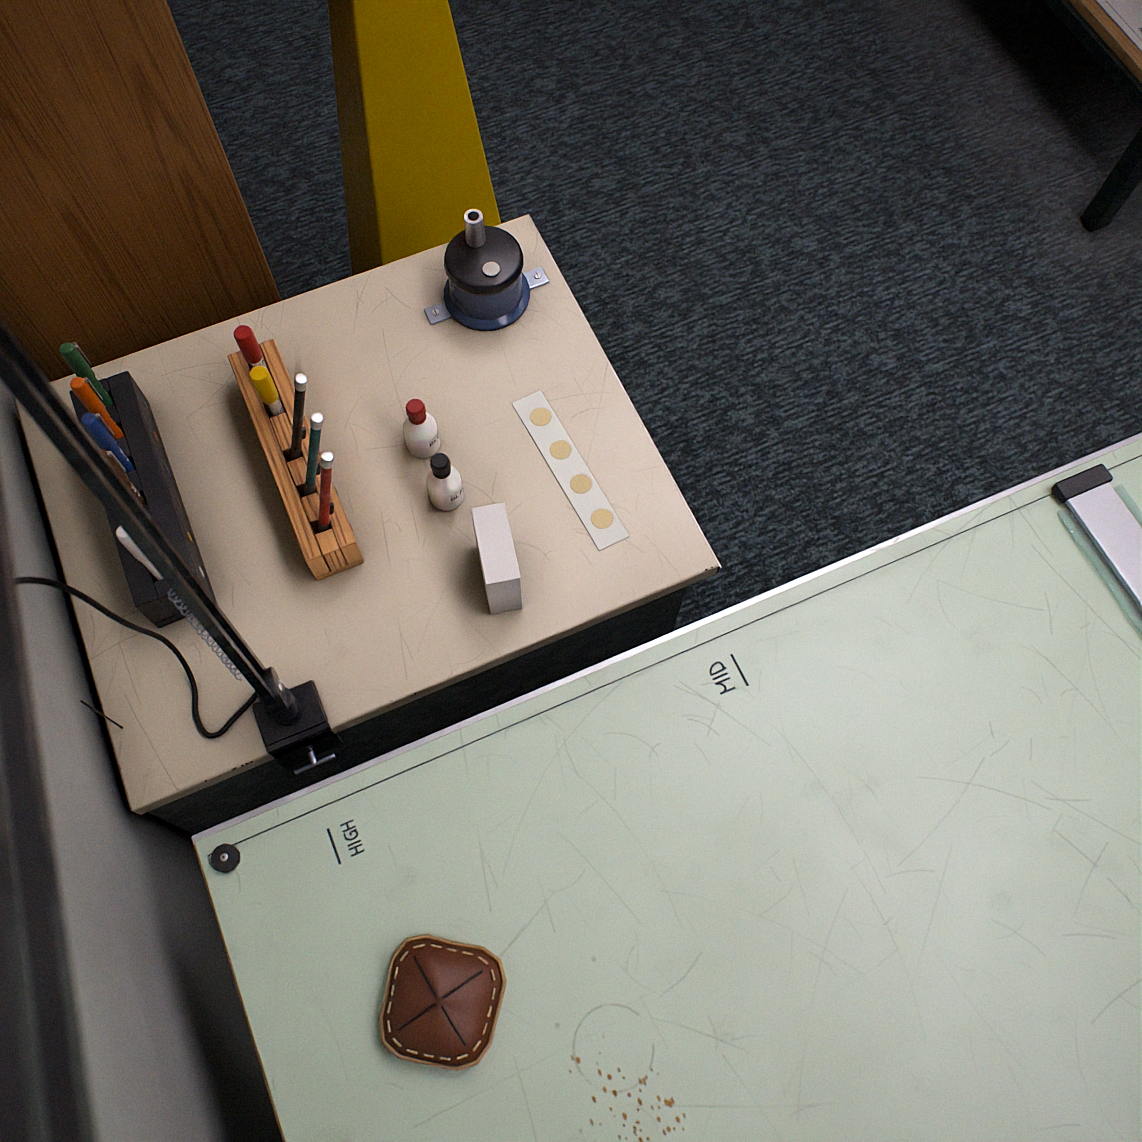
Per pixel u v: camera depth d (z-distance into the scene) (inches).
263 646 39.20
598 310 84.92
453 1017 29.54
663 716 34.14
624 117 92.77
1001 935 31.50
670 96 93.68
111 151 40.68
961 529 36.62
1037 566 36.07
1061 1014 30.66
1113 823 32.74
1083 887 32.01
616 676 34.66
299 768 39.13
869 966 31.19
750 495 78.46
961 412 81.07
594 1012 30.76
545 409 42.93
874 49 95.70
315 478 38.66
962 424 80.67
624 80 94.44
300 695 38.23
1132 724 33.94
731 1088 29.97
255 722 38.10
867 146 91.32
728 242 87.45
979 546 36.37
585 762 33.58
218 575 40.31
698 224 88.19
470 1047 29.54
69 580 40.27
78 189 41.55
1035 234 87.57
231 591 40.06
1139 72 77.82
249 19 97.65
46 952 11.23
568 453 42.16
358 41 47.68
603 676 34.66
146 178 42.42
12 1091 9.48
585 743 33.81
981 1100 29.81
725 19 97.27
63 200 41.71
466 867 32.35
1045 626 35.24
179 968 36.96
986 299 85.09
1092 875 32.15
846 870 32.25
